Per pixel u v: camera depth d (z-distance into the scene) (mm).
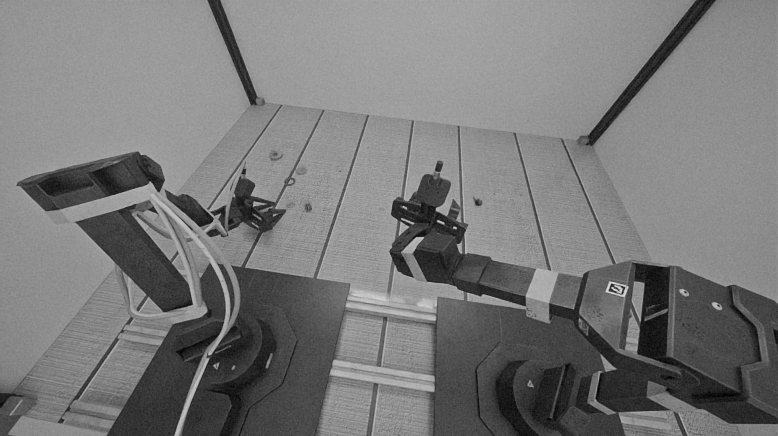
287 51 978
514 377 473
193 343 411
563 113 1025
